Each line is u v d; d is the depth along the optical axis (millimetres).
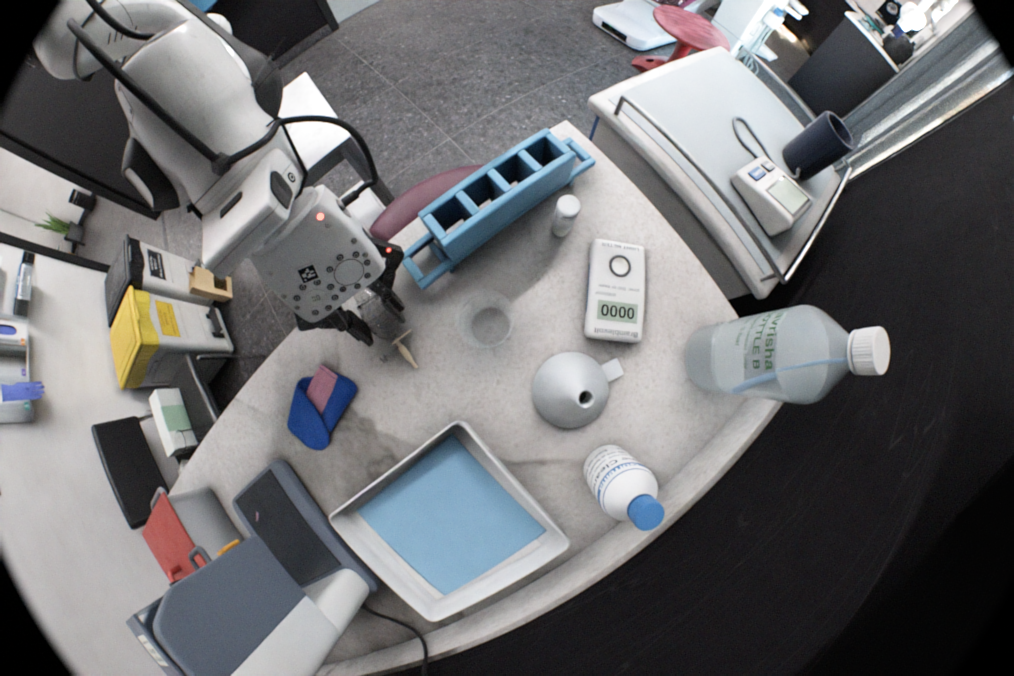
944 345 107
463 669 236
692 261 378
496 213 314
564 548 317
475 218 303
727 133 422
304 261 224
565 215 309
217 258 131
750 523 208
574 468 355
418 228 381
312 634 185
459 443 353
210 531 280
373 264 268
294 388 362
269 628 151
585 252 378
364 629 326
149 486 529
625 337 348
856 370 140
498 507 345
